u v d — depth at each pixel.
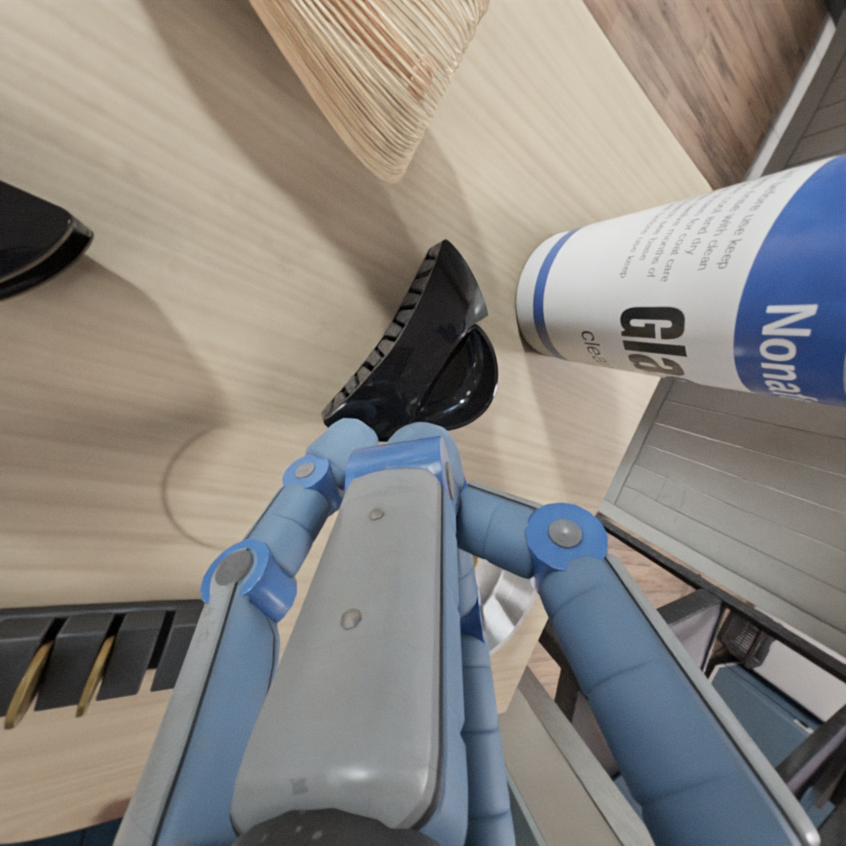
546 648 0.925
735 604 1.075
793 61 1.490
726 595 1.108
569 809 0.333
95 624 0.138
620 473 1.698
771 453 1.279
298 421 0.160
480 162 0.161
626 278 0.131
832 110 1.412
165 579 0.155
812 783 0.754
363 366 0.162
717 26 1.282
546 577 0.074
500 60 0.153
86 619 0.138
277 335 0.146
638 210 0.211
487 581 0.244
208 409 0.143
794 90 1.543
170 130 0.116
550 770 0.359
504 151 0.165
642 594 0.067
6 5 0.097
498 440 0.216
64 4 0.101
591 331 0.151
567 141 0.177
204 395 0.141
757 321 0.100
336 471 0.116
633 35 1.154
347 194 0.142
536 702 0.428
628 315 0.133
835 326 0.088
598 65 0.173
